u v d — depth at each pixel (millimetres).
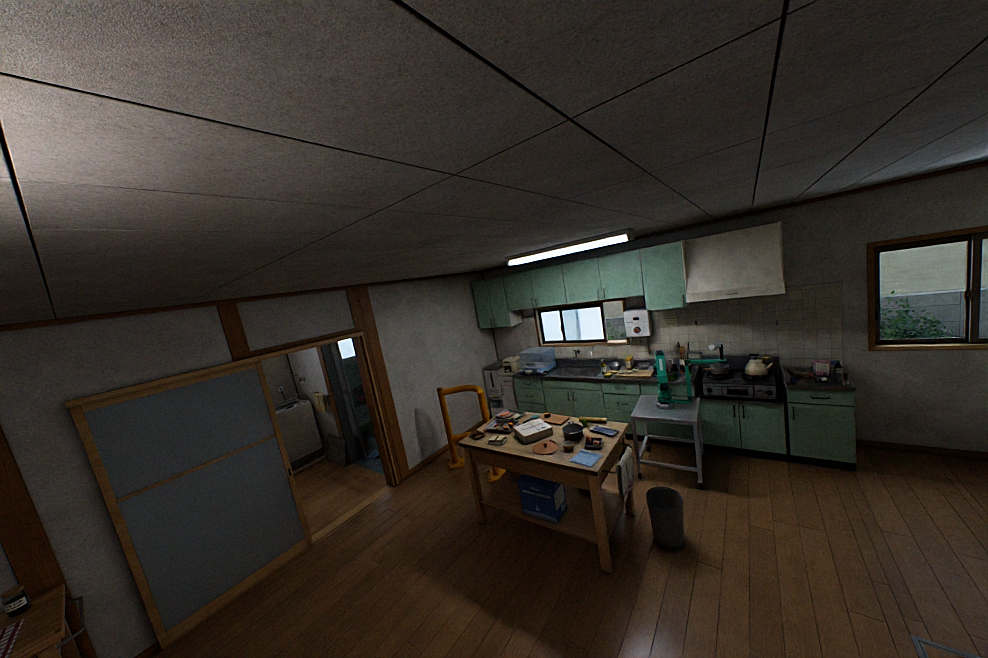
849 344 3251
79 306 1835
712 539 2594
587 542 2775
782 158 1265
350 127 521
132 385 2446
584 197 1334
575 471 2399
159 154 503
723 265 3300
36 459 2106
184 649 2456
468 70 436
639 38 432
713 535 2628
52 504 2145
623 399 4146
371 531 3384
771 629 1932
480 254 2898
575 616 2201
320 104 452
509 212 1367
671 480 3351
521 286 4893
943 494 2630
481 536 3051
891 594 2002
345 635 2346
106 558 2309
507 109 551
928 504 2565
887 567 2159
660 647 1940
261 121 466
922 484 2761
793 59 553
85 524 2245
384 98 463
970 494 2587
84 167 502
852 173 1987
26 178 504
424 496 3819
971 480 2715
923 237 2834
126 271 1213
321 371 4900
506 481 3432
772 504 2829
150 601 2436
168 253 1069
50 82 339
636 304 4344
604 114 632
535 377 4839
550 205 1372
